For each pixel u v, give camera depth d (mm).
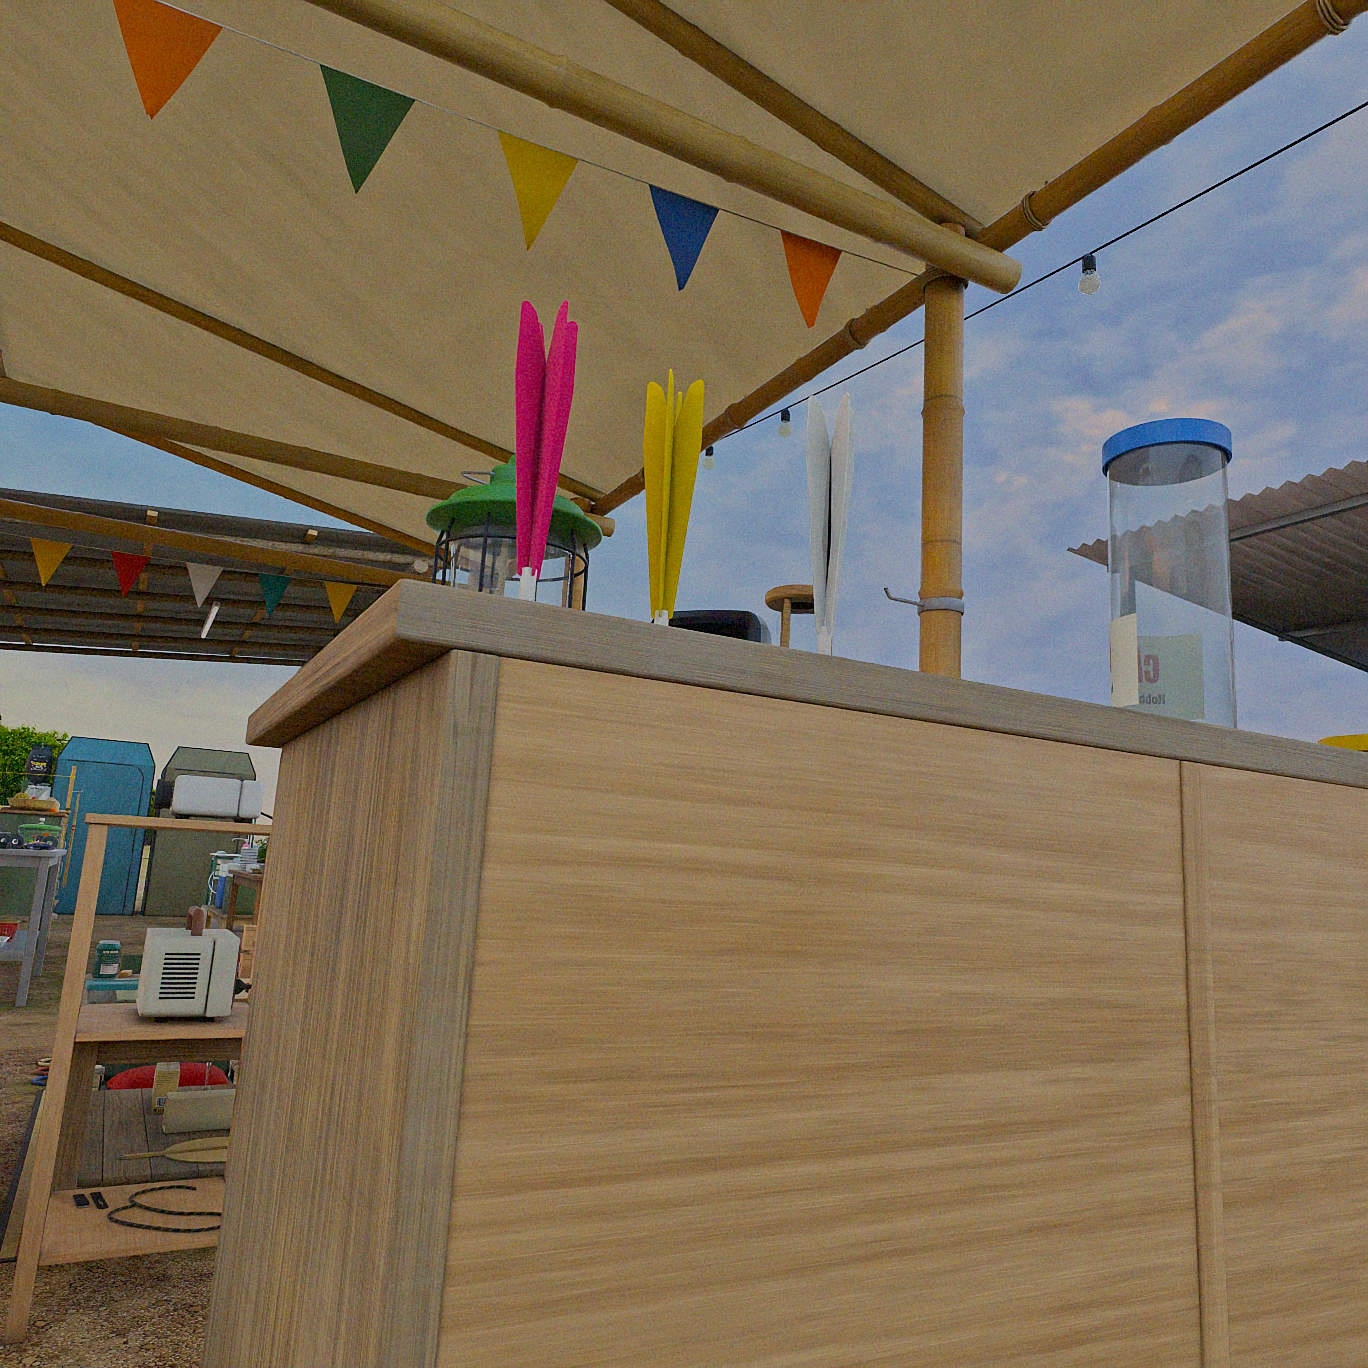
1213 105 1854
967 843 476
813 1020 424
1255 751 584
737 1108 402
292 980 565
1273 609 5578
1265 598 5465
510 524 668
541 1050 368
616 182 2512
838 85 2102
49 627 9272
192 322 3540
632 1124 381
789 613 814
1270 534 4740
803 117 2157
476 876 363
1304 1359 538
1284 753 596
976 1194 452
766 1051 412
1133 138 1968
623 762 399
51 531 6395
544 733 385
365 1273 357
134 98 2678
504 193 2652
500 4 2106
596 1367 363
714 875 411
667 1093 389
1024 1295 457
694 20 2033
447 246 2944
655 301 2933
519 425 541
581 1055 375
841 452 631
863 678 457
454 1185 348
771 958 419
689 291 2849
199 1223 2160
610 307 3018
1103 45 1905
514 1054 364
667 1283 379
